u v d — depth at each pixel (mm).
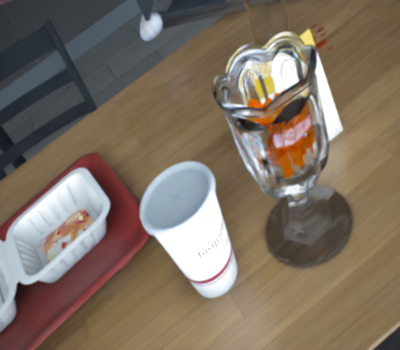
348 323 478
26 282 662
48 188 854
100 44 3410
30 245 773
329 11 884
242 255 592
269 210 623
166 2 3399
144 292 622
